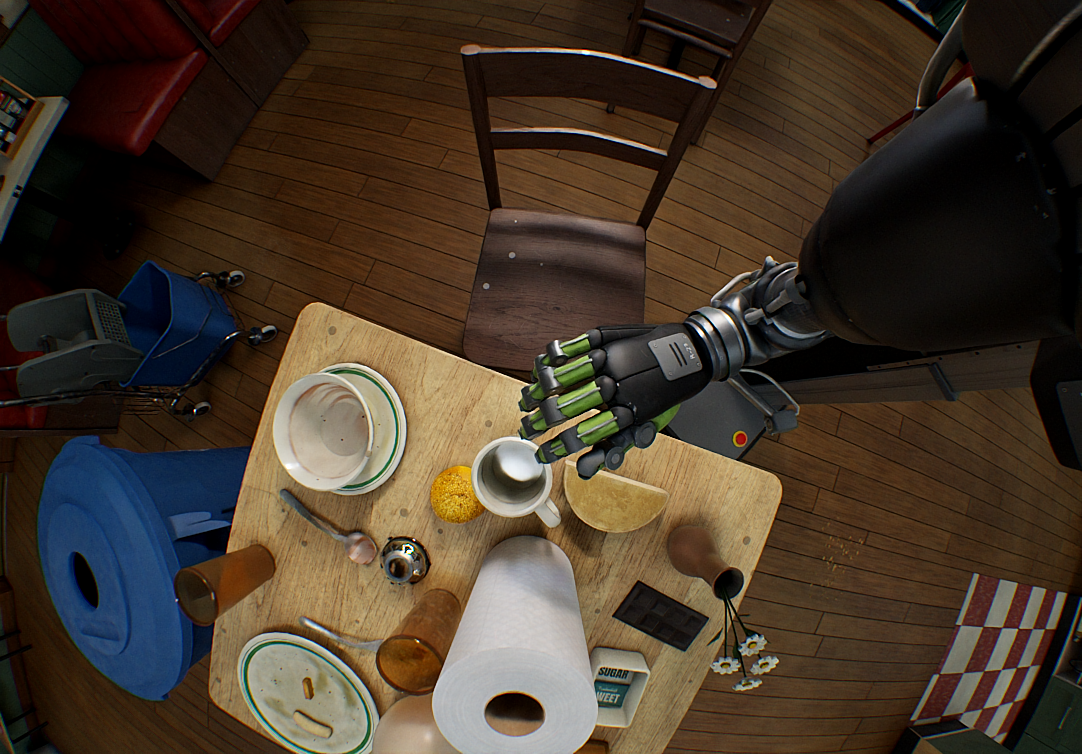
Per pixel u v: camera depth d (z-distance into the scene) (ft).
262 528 1.377
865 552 3.947
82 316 2.121
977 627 3.881
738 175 4.415
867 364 1.784
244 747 3.135
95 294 2.142
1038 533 4.143
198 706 3.156
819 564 3.903
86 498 1.320
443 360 1.509
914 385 1.557
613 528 1.381
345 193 4.109
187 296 2.781
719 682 3.677
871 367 1.754
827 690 3.698
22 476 3.231
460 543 1.430
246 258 3.951
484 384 1.507
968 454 4.195
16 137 1.399
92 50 2.314
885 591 3.897
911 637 3.828
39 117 1.535
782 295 0.499
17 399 1.359
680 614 1.414
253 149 4.126
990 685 3.744
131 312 2.727
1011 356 0.983
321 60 4.348
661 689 1.390
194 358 3.053
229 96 3.622
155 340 3.156
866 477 4.058
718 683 3.674
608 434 0.819
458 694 0.676
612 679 1.358
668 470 1.507
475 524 1.442
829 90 4.778
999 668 3.793
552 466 1.485
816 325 0.598
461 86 4.365
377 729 1.045
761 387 3.044
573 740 0.674
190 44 2.666
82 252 3.797
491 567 1.197
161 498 1.627
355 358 1.489
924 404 4.227
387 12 4.510
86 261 3.780
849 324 0.388
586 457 0.812
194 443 3.653
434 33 4.475
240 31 3.196
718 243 4.276
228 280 3.628
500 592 0.969
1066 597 4.032
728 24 2.988
